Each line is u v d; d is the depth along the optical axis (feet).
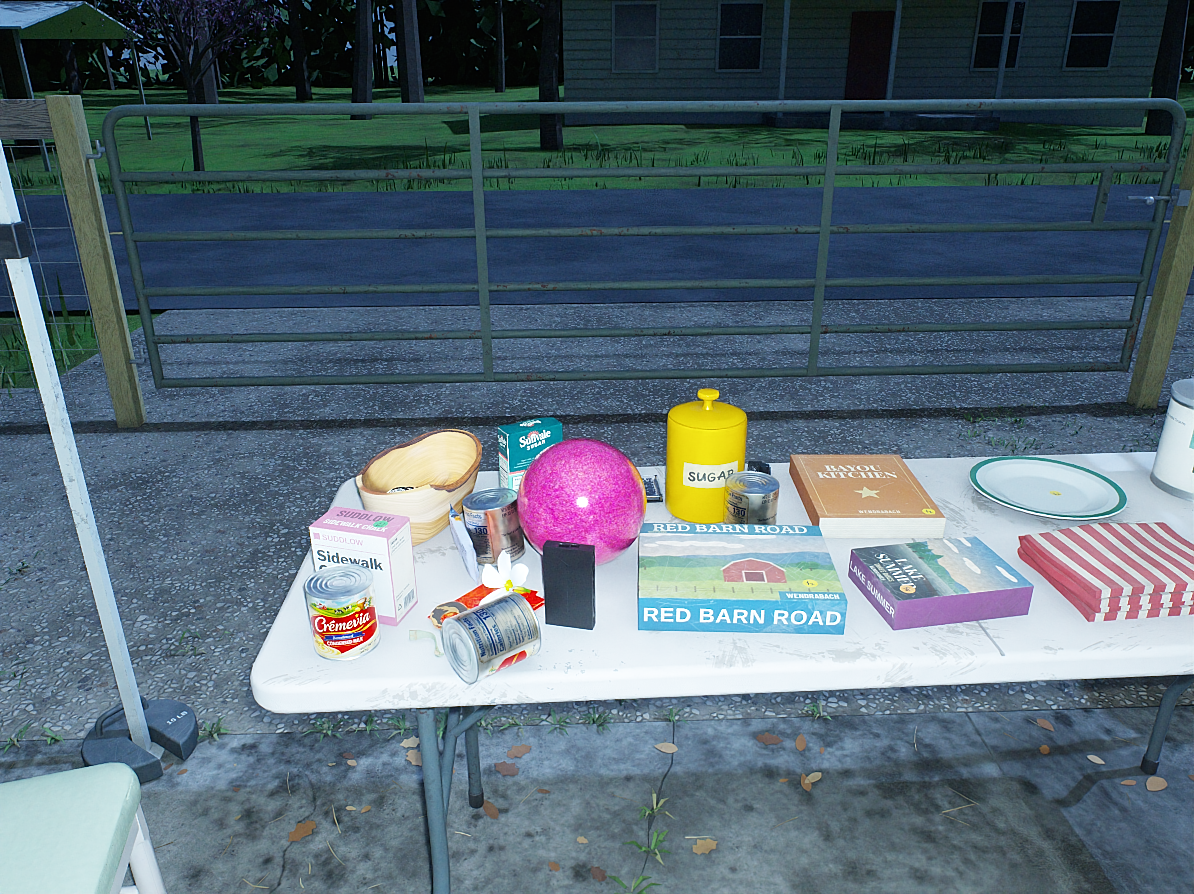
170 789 6.201
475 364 15.076
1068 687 7.182
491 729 6.748
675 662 3.540
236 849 5.722
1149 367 12.757
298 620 3.822
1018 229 12.006
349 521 3.741
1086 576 3.825
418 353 15.672
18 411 13.102
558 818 5.946
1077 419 12.608
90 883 3.974
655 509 4.764
